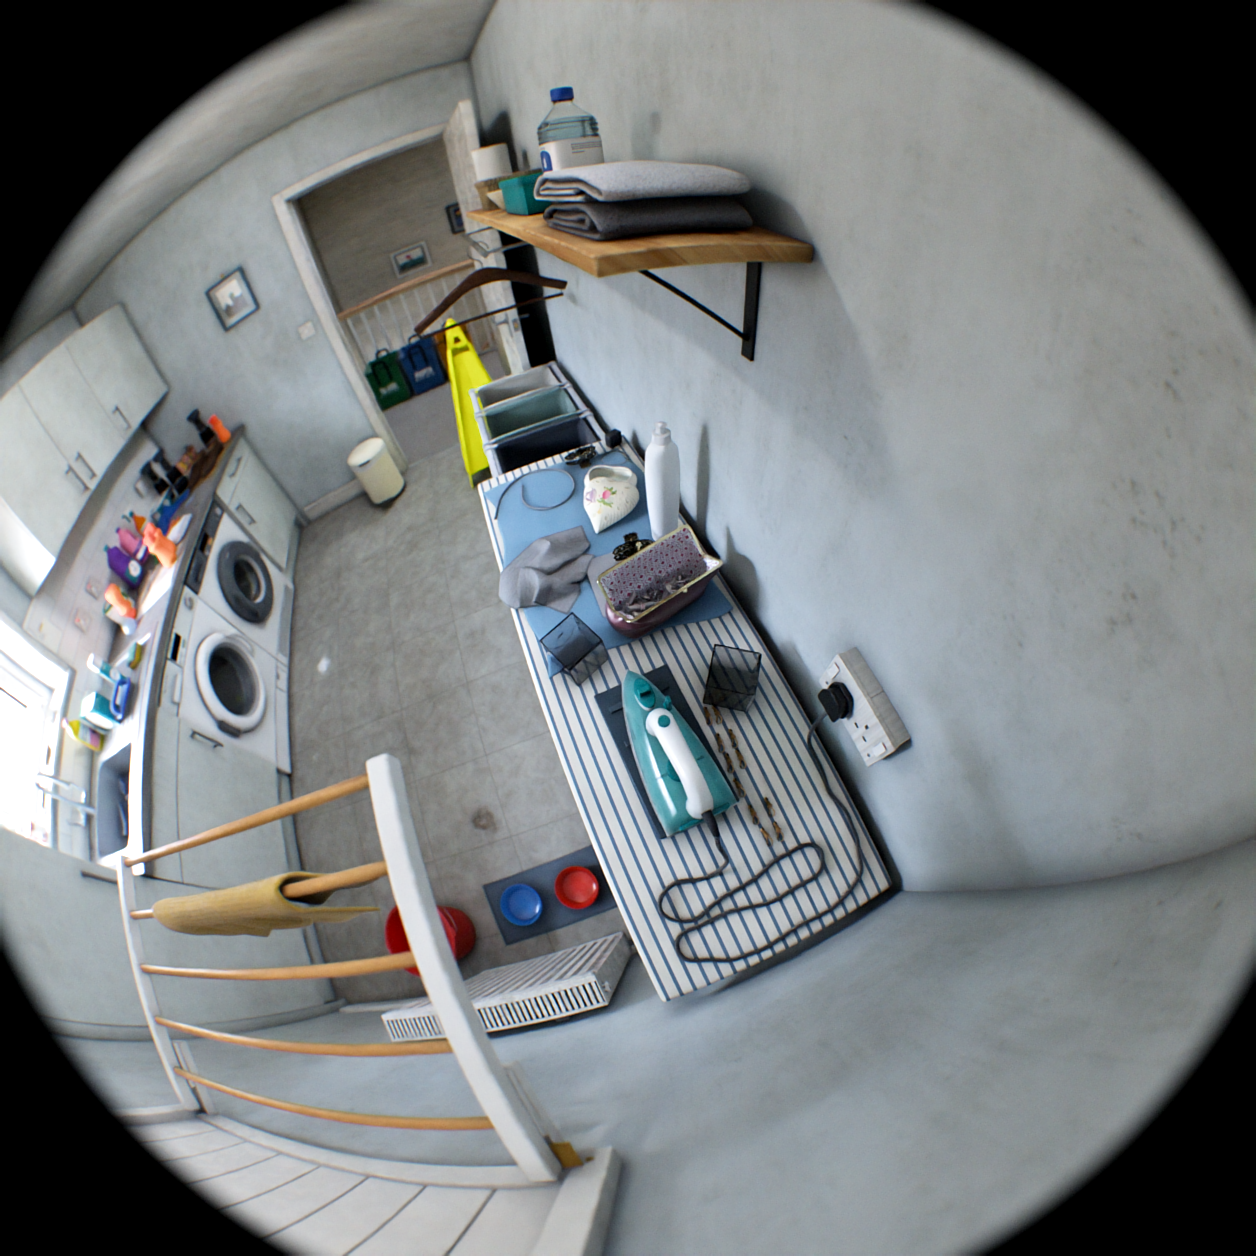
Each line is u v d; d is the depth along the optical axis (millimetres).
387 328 3340
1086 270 87
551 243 333
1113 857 189
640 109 309
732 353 529
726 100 207
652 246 268
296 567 2247
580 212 322
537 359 2154
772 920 576
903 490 366
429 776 1602
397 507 2376
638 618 712
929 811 482
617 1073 359
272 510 1990
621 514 940
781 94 159
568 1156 160
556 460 1091
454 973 232
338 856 1440
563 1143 168
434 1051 195
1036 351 163
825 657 647
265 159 518
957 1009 203
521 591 871
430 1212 86
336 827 1501
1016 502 244
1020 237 115
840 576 533
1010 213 107
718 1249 57
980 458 261
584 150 344
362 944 1263
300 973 215
